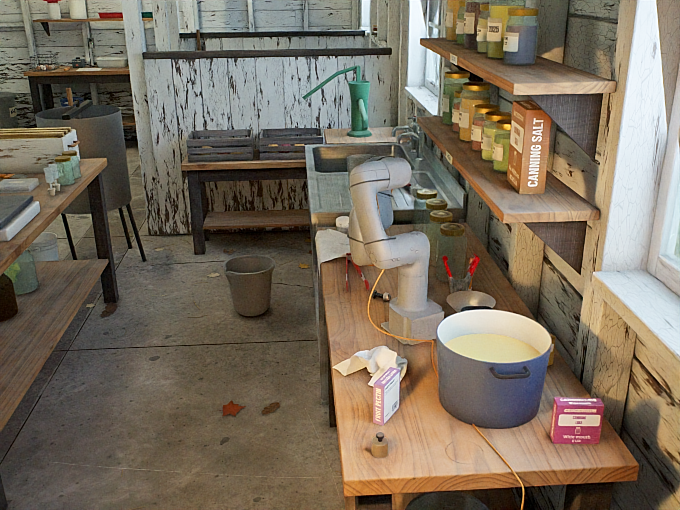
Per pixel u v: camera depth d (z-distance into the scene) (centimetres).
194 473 270.2
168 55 469.3
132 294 423.0
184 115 485.4
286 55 474.3
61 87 803.3
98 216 392.4
